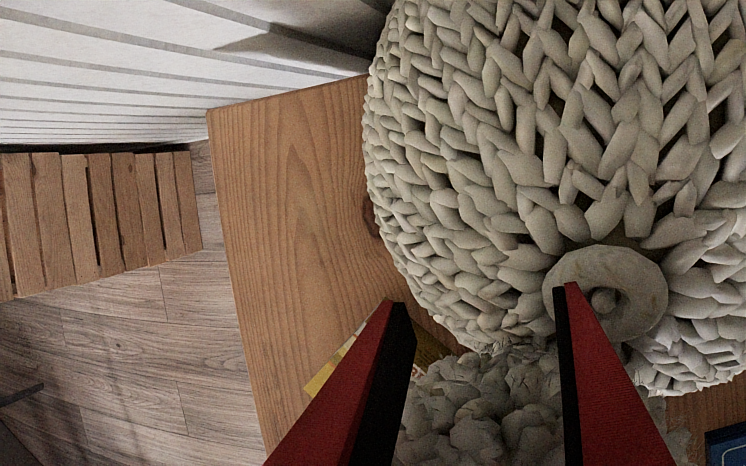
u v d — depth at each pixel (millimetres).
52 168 1013
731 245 71
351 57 576
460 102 101
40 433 1528
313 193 351
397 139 116
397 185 117
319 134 359
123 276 1490
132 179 1227
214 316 1328
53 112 623
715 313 72
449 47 109
